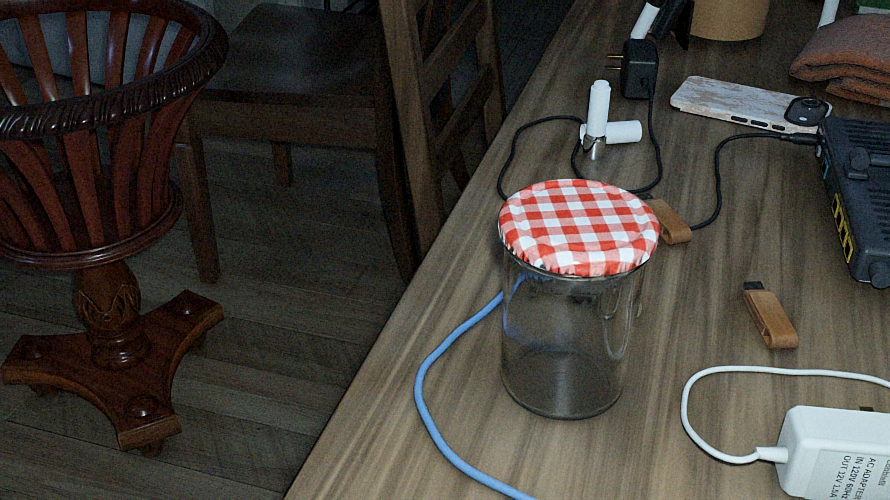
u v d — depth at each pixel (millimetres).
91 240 1286
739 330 586
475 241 674
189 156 1721
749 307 597
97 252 1287
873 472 448
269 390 1624
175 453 1496
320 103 1614
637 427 512
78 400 1600
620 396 534
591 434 508
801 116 834
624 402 529
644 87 859
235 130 1687
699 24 1008
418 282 629
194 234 1831
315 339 1745
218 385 1635
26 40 1423
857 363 559
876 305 609
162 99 1128
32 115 1052
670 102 871
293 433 1535
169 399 1466
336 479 479
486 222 696
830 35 947
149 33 1432
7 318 1796
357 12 3051
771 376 549
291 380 1647
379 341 575
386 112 1594
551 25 3221
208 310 1661
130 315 1481
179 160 1732
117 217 1285
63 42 2721
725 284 629
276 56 1787
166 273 1928
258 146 2424
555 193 496
